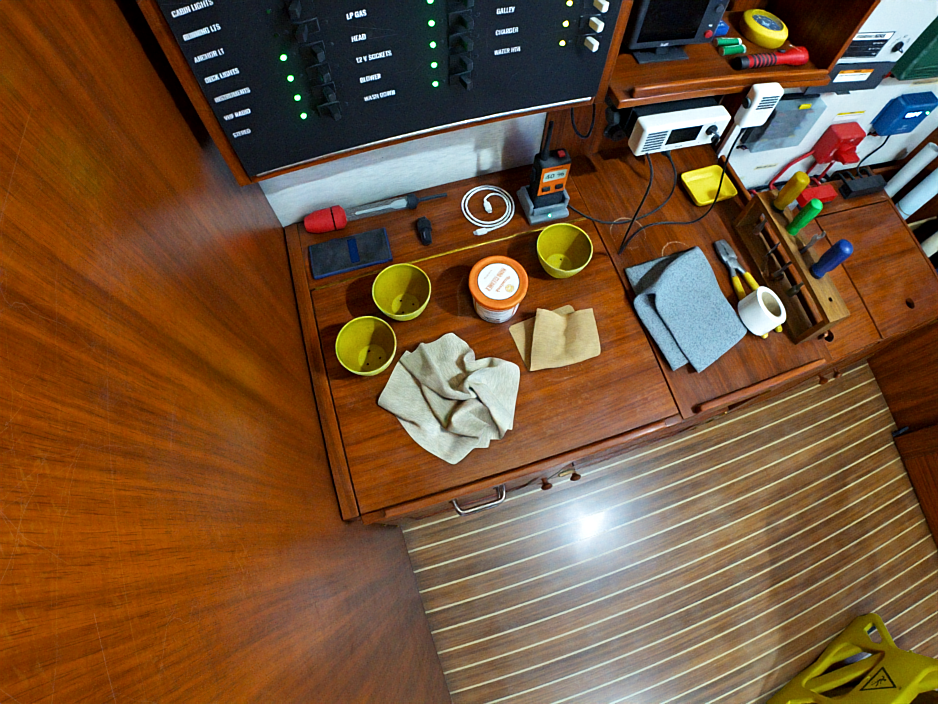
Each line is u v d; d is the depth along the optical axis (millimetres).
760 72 681
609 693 1351
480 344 891
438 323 905
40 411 205
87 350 258
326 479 773
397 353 885
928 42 729
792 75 663
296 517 567
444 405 842
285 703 361
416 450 825
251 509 443
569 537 1521
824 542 1494
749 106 673
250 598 377
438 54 526
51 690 156
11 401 186
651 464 1601
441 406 839
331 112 541
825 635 1383
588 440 831
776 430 1637
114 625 208
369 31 472
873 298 1135
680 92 655
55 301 236
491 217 986
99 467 242
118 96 352
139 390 308
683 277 898
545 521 1539
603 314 913
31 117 232
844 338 1094
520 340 889
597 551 1505
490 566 1491
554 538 1521
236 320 556
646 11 576
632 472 1592
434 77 555
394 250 959
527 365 876
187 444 357
